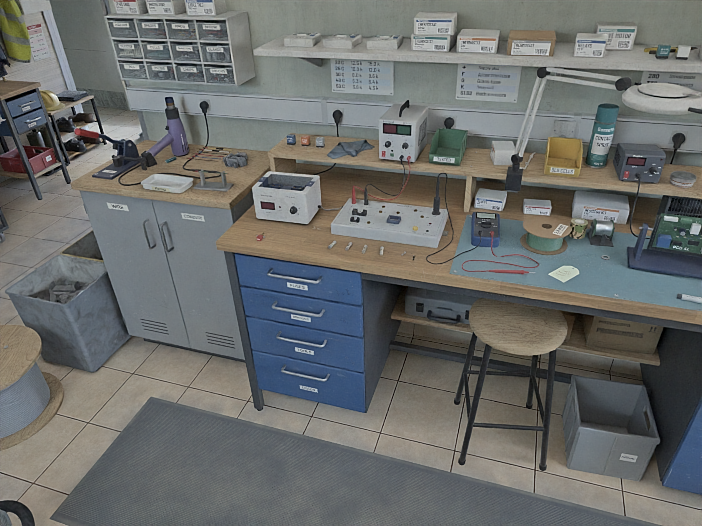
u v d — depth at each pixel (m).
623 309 1.448
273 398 2.335
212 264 2.156
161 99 2.330
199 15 1.974
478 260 1.625
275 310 1.922
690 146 1.780
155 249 2.213
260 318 1.983
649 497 1.888
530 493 1.914
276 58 2.108
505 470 1.998
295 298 1.859
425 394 2.323
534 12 1.747
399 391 2.343
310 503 1.910
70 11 5.558
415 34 1.705
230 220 2.002
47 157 4.128
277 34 2.054
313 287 1.805
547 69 1.582
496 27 1.805
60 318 2.309
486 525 1.818
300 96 2.152
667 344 1.955
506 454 2.055
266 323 1.974
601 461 1.929
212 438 2.163
